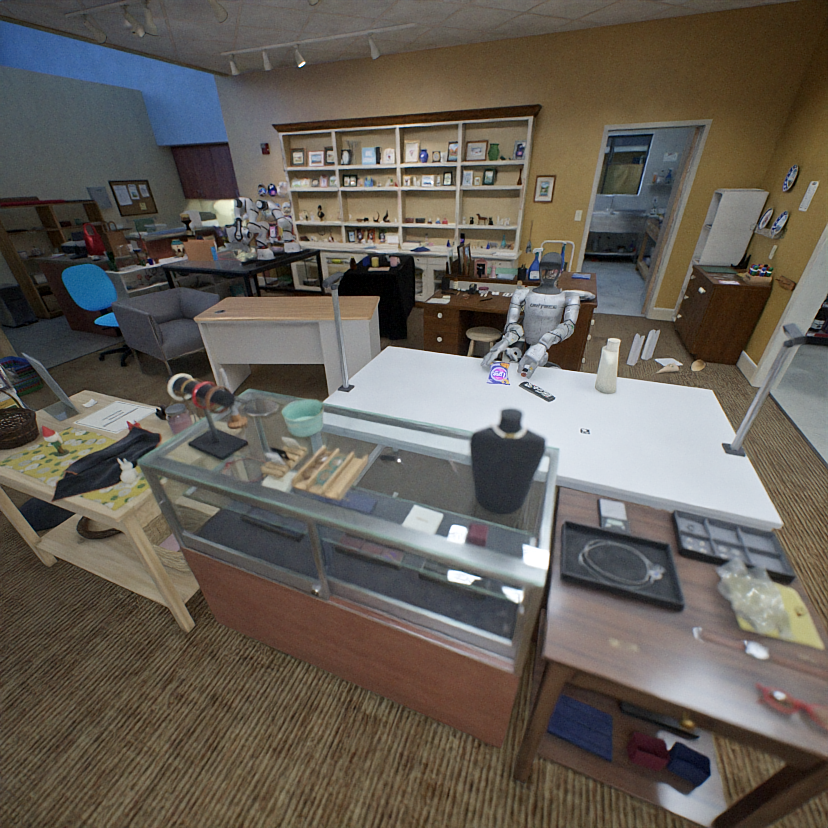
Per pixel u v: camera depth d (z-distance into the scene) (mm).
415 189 5163
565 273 3719
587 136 4425
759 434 2858
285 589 1255
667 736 1156
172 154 7135
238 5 3307
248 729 1390
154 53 4514
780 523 1138
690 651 829
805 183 3276
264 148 5792
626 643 846
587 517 1155
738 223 4044
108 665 1582
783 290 3302
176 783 1269
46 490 1391
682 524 1119
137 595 1847
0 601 1834
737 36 3672
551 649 838
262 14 3501
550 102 4394
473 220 5190
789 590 943
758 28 3603
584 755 1123
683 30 3774
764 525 1168
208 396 1074
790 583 960
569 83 4258
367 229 5796
